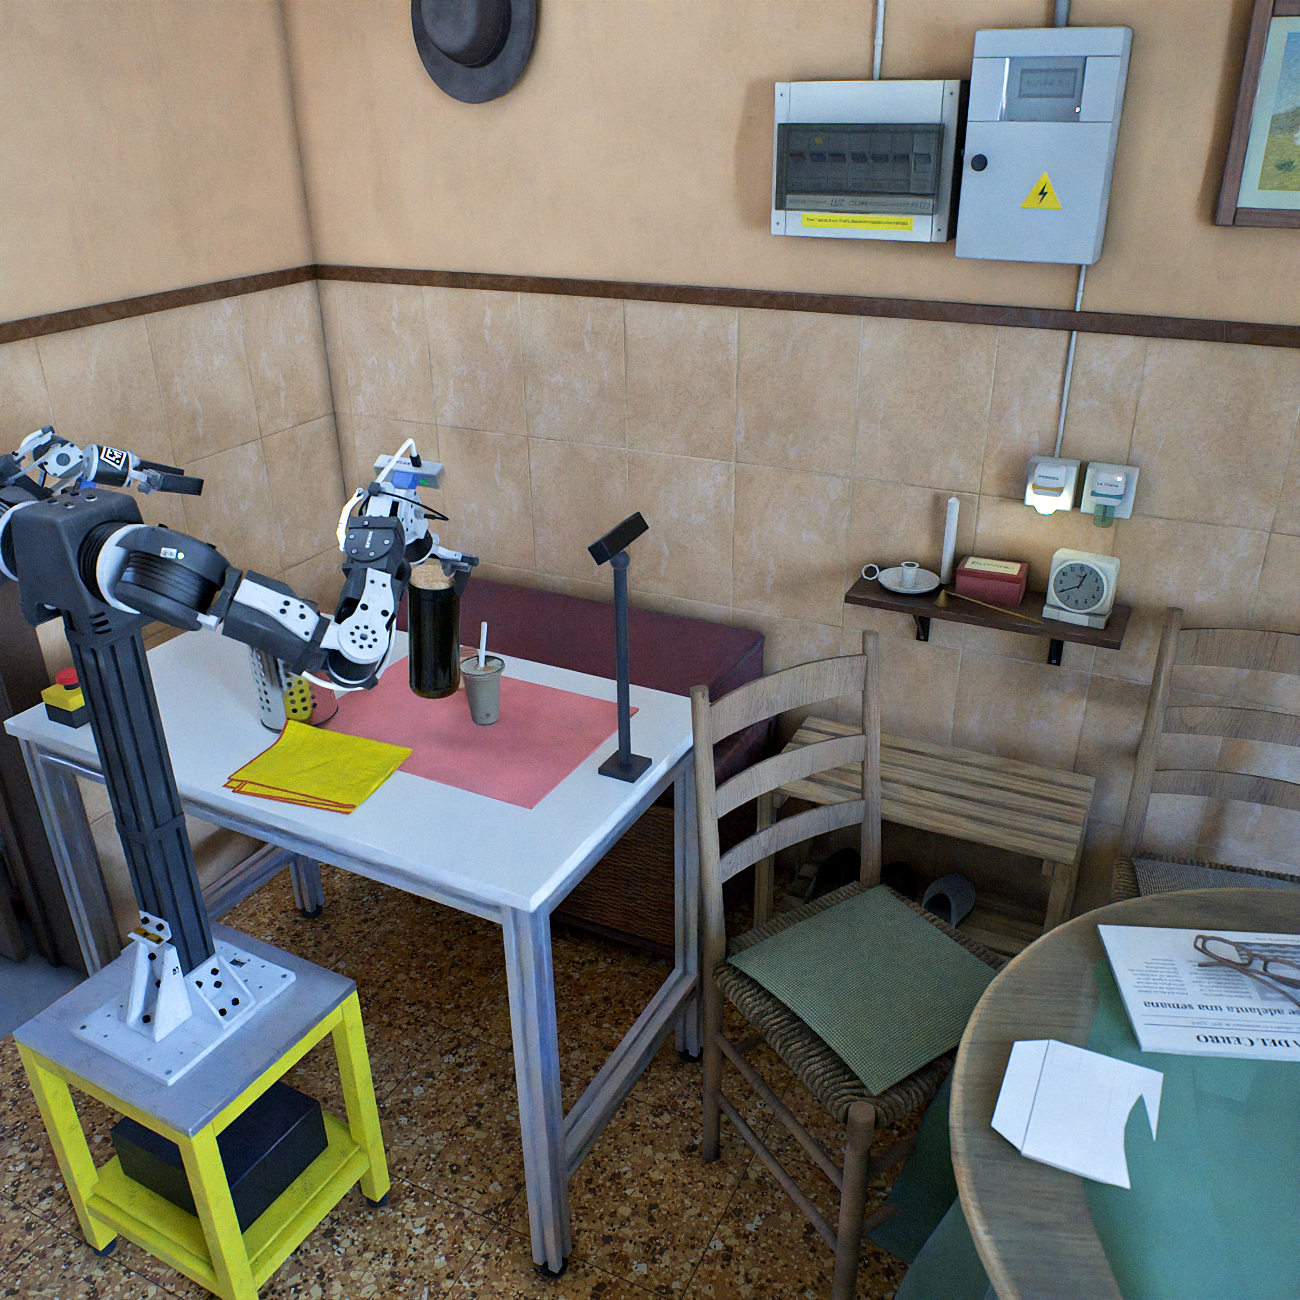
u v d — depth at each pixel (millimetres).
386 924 2556
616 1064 1890
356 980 2394
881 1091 1529
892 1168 1959
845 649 2420
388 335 2613
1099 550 2103
